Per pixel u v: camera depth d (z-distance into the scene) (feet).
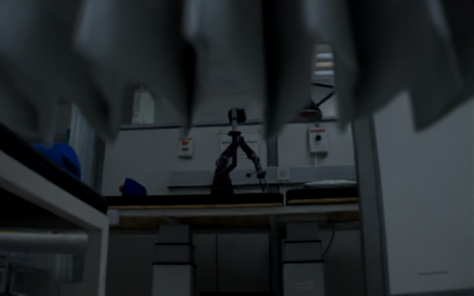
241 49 1.208
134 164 10.848
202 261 9.882
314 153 10.336
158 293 8.043
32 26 1.197
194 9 0.995
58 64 1.290
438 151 4.290
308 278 7.871
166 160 10.799
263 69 1.323
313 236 8.194
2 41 1.086
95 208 4.411
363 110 1.443
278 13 1.523
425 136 4.358
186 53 1.564
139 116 11.388
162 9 1.344
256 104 17.027
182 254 8.290
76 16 1.386
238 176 10.308
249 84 1.223
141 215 7.833
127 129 11.183
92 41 1.039
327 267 9.556
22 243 4.896
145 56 1.226
